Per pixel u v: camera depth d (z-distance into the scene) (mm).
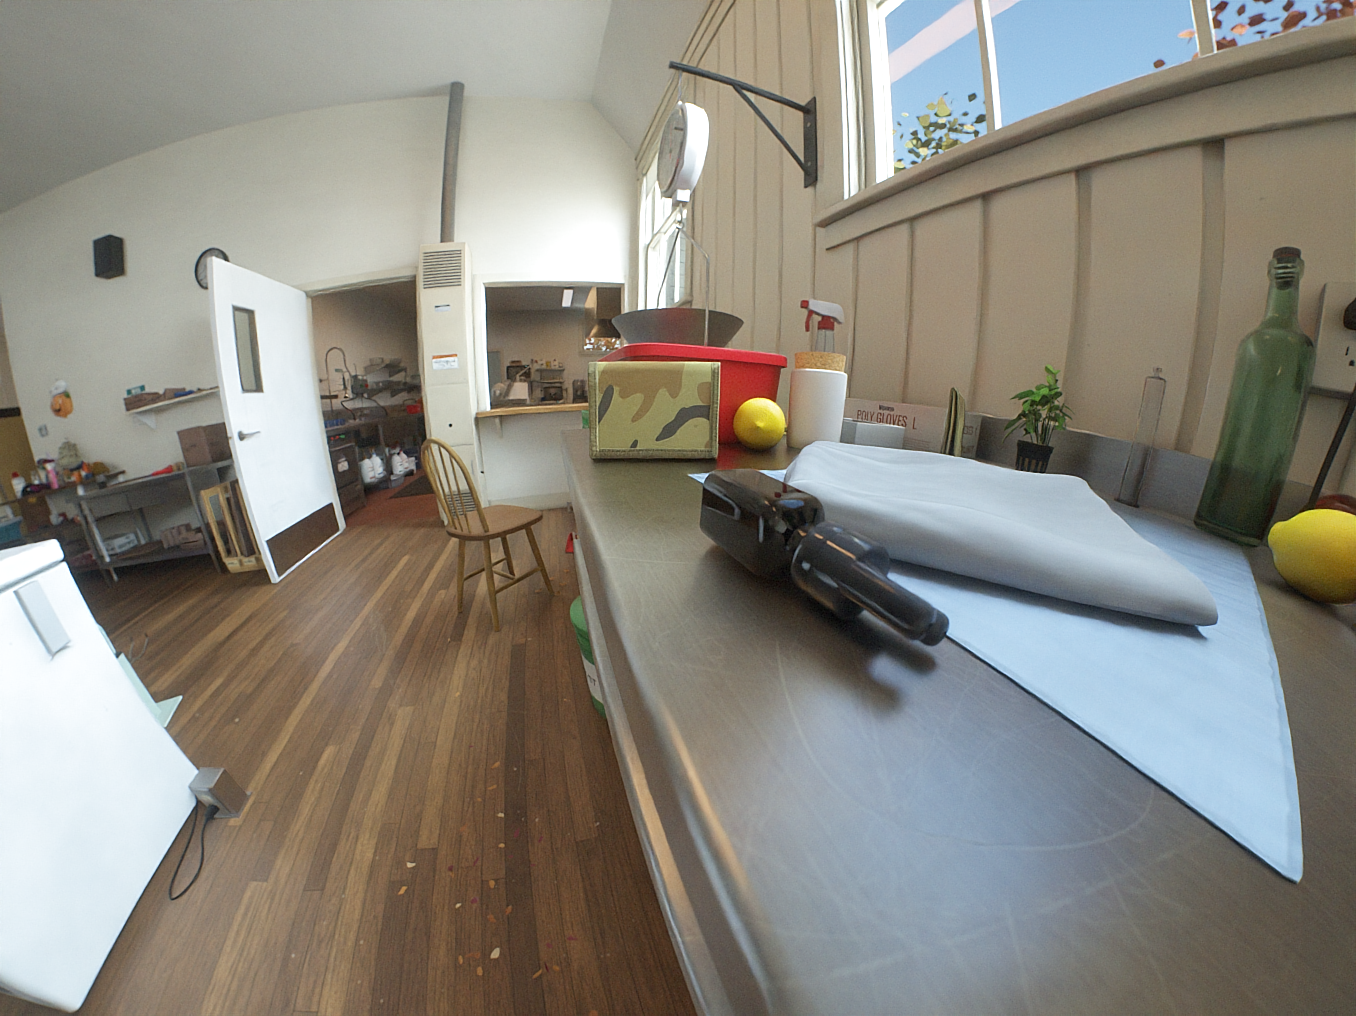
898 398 745
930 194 511
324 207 1659
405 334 5531
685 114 575
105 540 1397
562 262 2527
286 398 1816
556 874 649
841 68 560
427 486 4080
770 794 54
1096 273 316
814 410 435
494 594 1499
